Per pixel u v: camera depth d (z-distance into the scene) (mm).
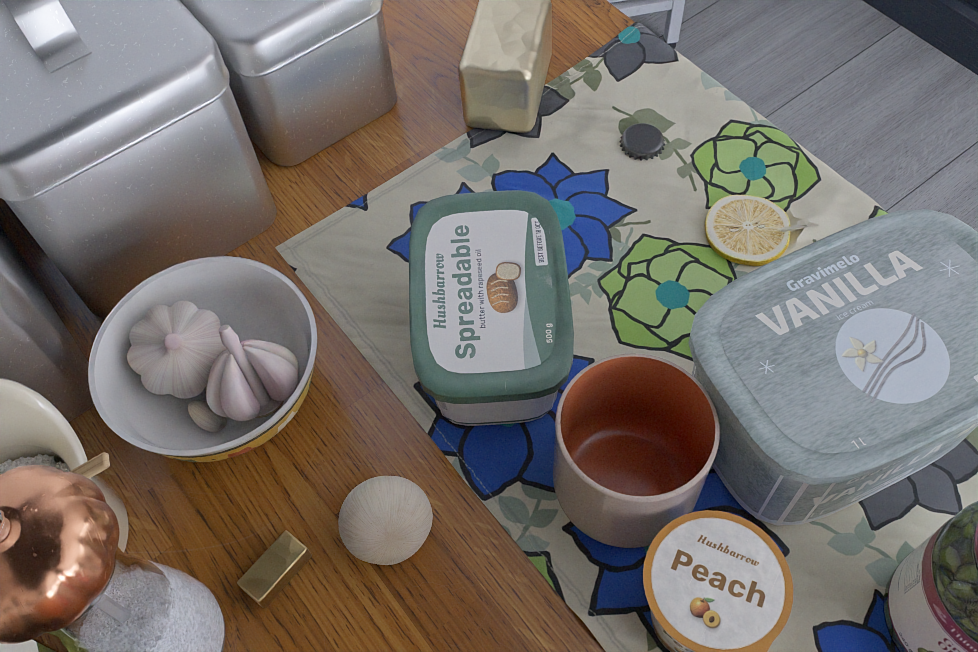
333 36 595
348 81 632
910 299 474
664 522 469
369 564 509
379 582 504
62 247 530
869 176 1782
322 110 636
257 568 496
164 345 504
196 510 529
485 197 556
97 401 500
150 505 532
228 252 620
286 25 567
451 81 695
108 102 488
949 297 473
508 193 557
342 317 591
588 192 634
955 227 494
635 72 690
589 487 444
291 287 533
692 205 625
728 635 417
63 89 494
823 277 483
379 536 479
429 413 553
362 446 545
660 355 567
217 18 570
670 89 679
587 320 582
